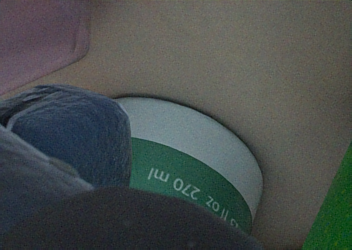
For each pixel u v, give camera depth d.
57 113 0.099
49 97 0.103
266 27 0.199
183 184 0.217
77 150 0.097
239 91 0.220
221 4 0.197
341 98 0.210
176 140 0.223
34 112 0.099
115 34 0.218
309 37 0.197
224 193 0.223
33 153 0.052
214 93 0.224
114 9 0.211
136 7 0.207
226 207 0.223
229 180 0.226
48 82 0.245
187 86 0.226
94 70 0.233
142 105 0.230
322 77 0.206
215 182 0.222
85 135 0.098
